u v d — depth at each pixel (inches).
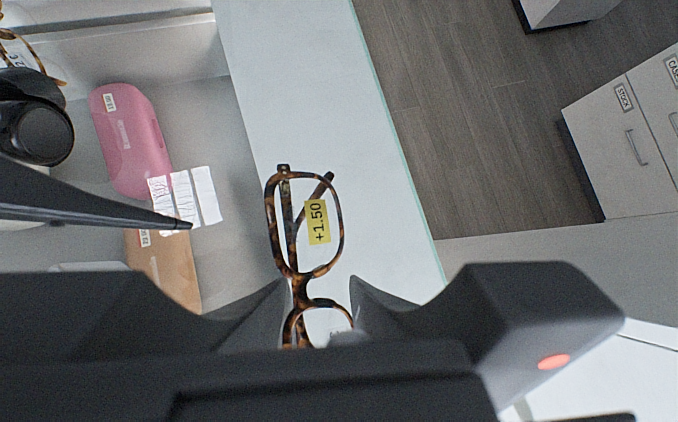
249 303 3.39
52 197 2.30
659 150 41.48
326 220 5.37
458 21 58.33
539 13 55.78
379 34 54.54
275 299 4.42
